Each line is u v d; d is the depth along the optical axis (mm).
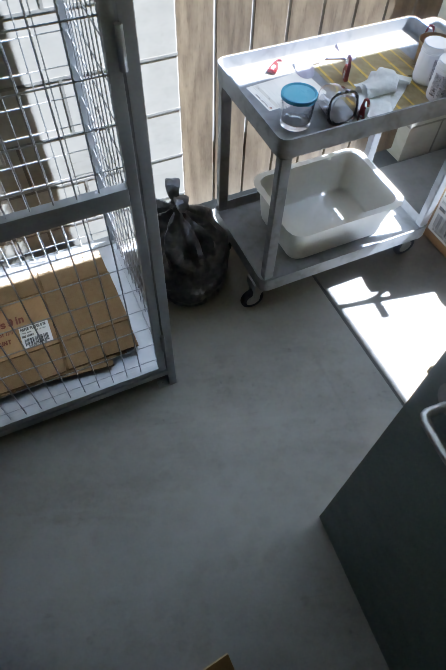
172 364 1790
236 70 1644
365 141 2496
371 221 1987
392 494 1078
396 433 984
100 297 1934
